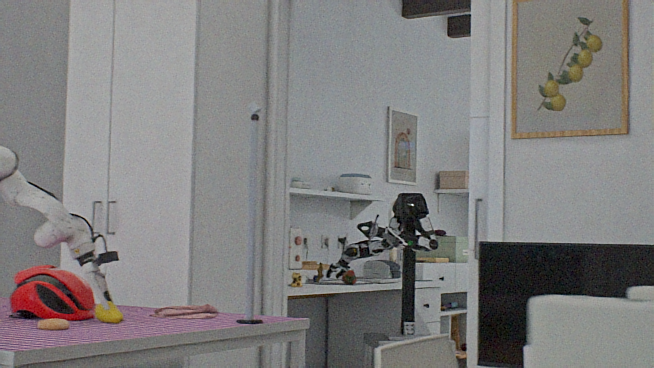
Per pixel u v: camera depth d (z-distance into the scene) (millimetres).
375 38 6191
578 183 3346
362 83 6045
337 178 5781
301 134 5466
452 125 7133
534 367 796
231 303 3875
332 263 5356
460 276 6248
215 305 3791
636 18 3272
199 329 2796
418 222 4962
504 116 3504
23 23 5313
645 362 748
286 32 4149
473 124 3614
